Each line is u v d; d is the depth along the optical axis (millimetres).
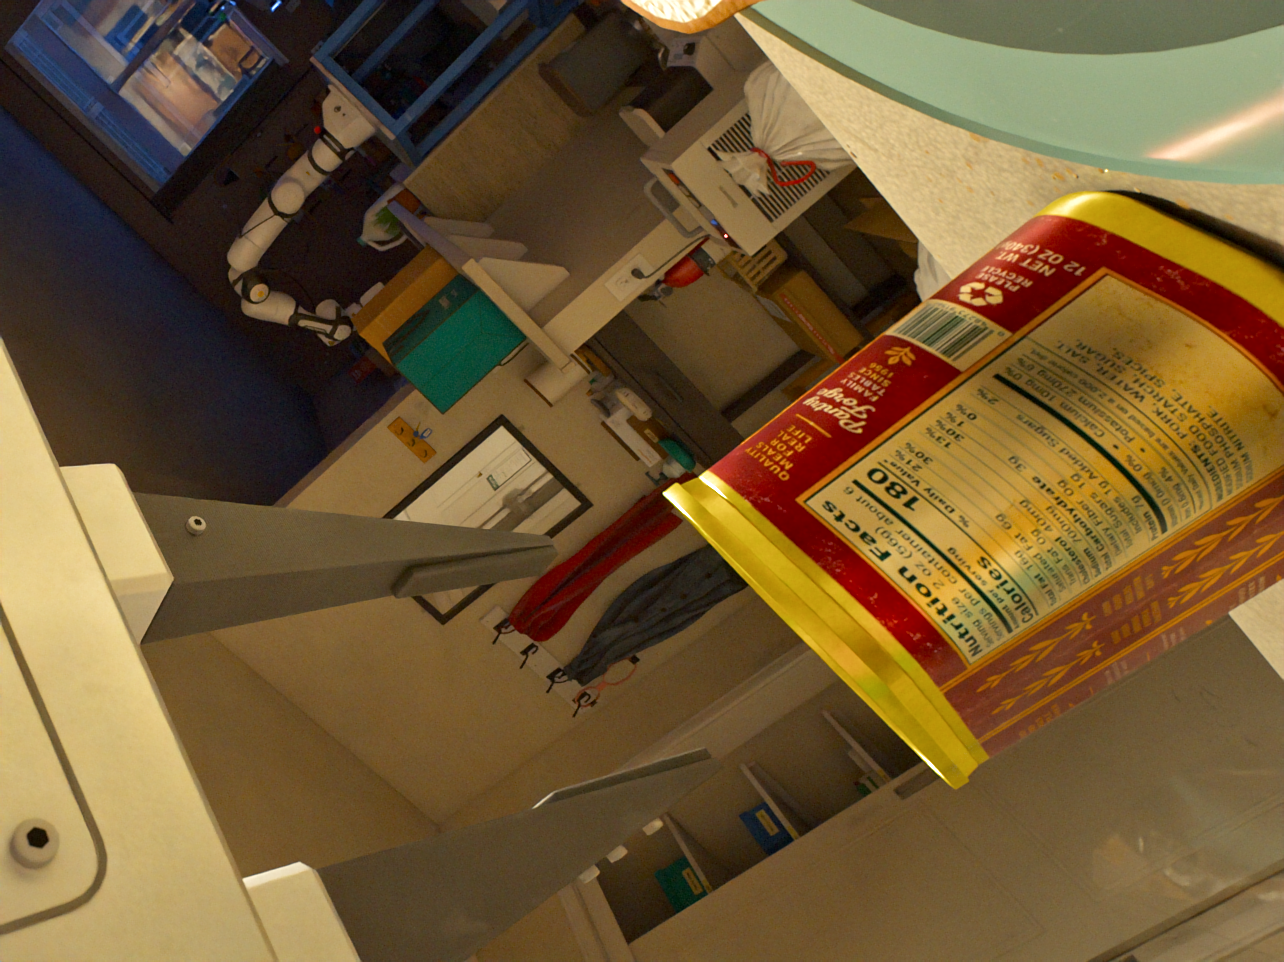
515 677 4018
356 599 168
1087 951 2359
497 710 4081
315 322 3838
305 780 3696
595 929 3386
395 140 3289
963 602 174
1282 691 2410
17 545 118
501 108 3798
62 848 96
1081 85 134
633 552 3650
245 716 3717
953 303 186
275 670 4074
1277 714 2387
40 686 107
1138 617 192
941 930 2620
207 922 96
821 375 3490
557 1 3890
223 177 9172
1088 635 191
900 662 179
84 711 106
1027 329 174
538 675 4009
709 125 2375
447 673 4030
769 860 3107
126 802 101
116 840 98
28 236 6431
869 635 179
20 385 137
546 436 3633
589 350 3260
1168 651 2654
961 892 2644
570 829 138
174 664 3602
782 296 3135
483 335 2901
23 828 94
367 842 3699
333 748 4092
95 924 92
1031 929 2470
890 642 178
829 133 2005
